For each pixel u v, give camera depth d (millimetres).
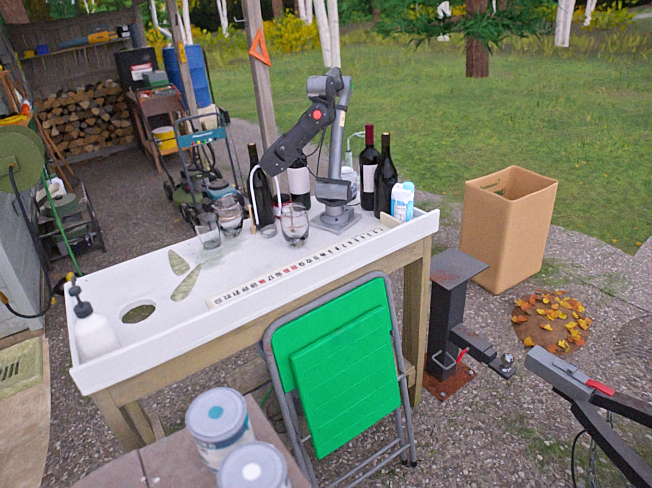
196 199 3459
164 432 1381
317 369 1061
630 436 1441
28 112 2701
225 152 5101
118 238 3230
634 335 1835
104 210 3762
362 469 1425
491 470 1354
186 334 871
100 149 5452
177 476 680
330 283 1095
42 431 1640
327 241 1227
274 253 1191
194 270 1142
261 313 971
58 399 1785
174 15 3895
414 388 1596
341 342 1094
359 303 1147
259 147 5181
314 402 1074
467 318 2092
